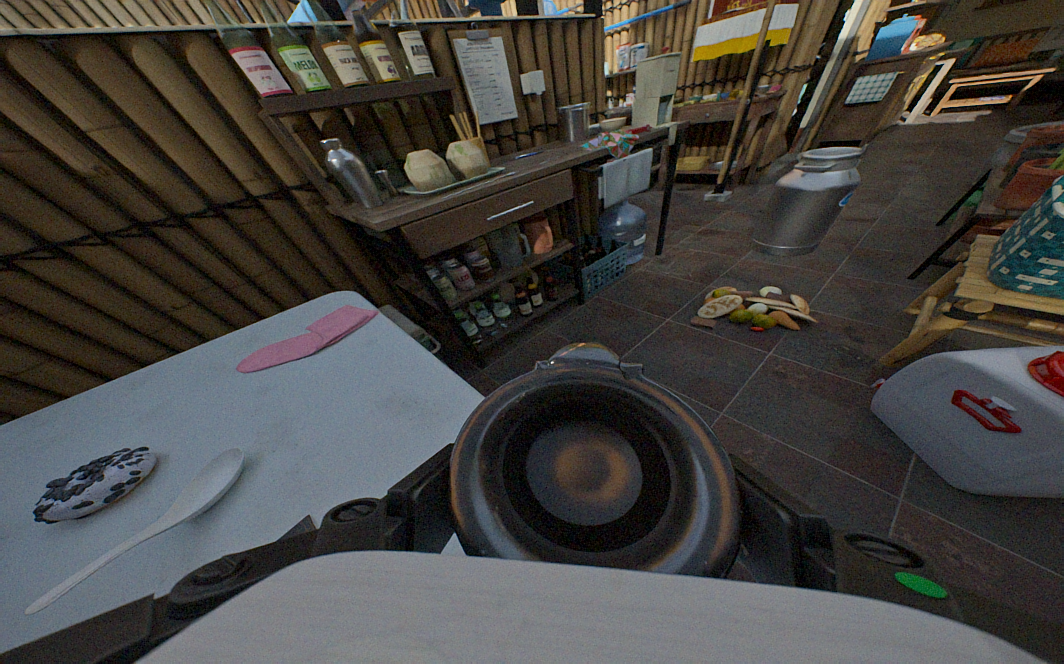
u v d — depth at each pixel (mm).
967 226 1114
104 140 675
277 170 889
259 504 280
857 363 1025
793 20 1890
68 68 620
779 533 64
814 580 57
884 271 1400
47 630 225
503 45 1077
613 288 1644
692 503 81
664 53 1074
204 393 429
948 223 1648
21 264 691
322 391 393
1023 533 632
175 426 383
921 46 2940
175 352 965
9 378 780
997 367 604
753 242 1731
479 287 1063
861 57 2786
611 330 1363
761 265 1600
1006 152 1682
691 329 1287
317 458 311
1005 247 760
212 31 705
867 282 1356
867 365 1013
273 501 280
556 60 1261
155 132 714
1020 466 579
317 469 300
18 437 414
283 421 360
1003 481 609
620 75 2784
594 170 1001
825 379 995
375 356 436
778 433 877
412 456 295
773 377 1032
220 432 362
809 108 2941
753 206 2259
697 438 89
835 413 898
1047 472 547
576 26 1239
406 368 404
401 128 1027
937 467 733
